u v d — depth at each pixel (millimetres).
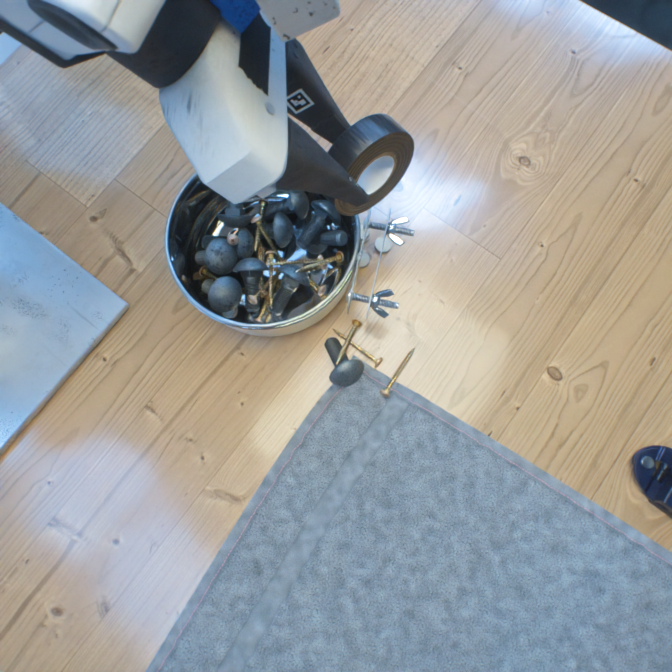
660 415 429
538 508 412
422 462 423
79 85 522
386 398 436
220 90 215
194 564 416
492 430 431
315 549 411
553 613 394
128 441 440
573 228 468
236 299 431
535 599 397
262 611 402
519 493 415
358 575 405
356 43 521
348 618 399
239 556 412
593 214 471
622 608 393
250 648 396
